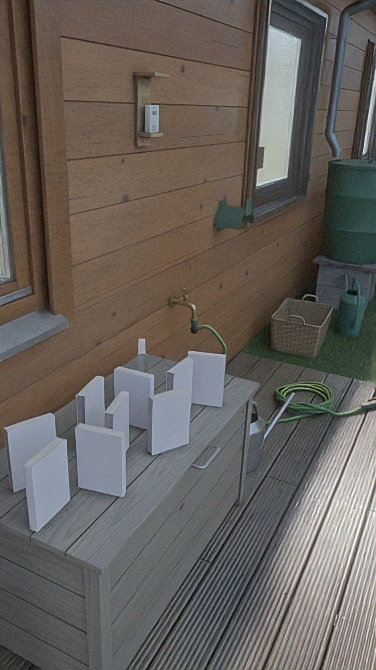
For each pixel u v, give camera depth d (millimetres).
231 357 3536
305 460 2562
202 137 2524
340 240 4296
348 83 4830
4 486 1462
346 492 2357
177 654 1634
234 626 1730
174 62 2172
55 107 1600
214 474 1885
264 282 3836
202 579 1912
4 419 1712
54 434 1463
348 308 3896
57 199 1691
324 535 2114
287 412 2954
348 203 4153
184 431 1653
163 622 1734
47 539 1293
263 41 2809
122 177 2015
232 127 2802
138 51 1944
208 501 1888
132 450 1635
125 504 1416
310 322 3960
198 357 1836
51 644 1460
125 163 2013
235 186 3000
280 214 3841
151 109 1994
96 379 1644
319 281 4480
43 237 1734
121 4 1803
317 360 3575
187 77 2288
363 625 1751
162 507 1527
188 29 2215
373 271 4225
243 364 3482
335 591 1872
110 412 1473
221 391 1866
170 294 2565
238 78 2743
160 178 2262
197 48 2312
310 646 1676
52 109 1591
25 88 1540
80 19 1645
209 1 2321
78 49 1665
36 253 1721
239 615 1770
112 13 1772
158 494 1457
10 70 1501
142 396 1702
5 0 1439
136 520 1363
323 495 2334
